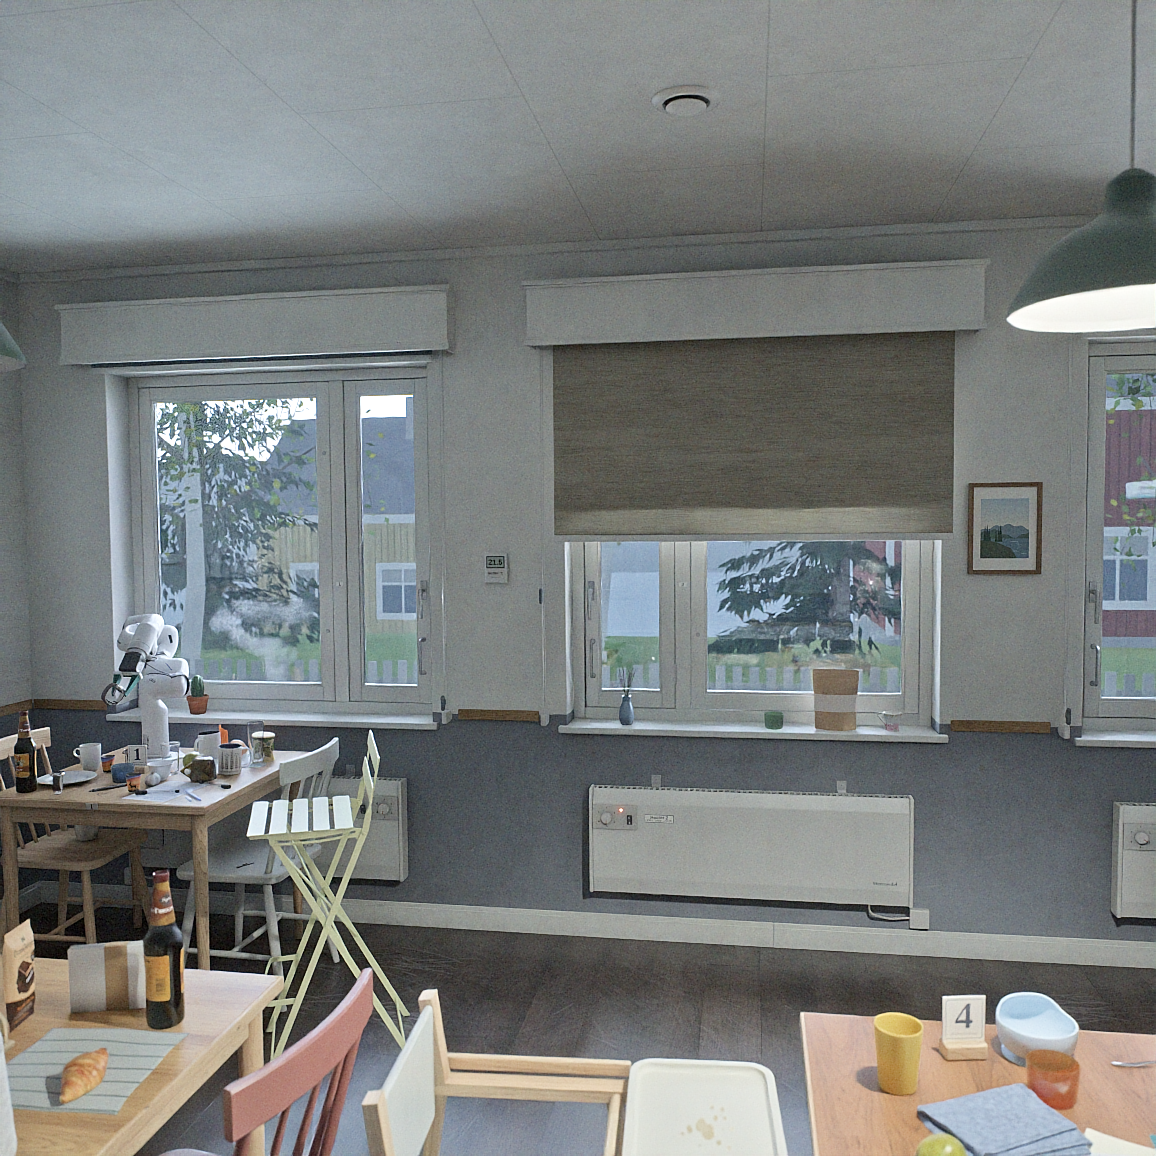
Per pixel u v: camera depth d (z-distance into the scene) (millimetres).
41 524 4319
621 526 3866
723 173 3110
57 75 2386
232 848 3701
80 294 4233
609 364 3845
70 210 3406
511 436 3961
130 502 4407
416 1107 1536
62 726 4354
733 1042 3175
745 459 3777
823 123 2723
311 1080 1532
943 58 2342
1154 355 3706
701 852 3826
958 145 2887
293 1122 2762
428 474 4190
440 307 3866
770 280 3659
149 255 3983
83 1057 1612
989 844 3744
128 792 3401
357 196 3297
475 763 4055
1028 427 3645
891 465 3692
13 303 4255
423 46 2266
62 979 1988
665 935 3952
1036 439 3643
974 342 3660
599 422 3861
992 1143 1412
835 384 3711
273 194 3268
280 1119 1509
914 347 3660
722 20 2159
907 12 2128
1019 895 3736
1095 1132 1456
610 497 3868
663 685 4071
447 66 2366
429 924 4111
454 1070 3024
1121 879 3581
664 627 4058
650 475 3839
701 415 3797
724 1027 3271
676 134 2794
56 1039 1751
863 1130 1473
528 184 3197
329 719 4143
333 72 2391
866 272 3597
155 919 1778
